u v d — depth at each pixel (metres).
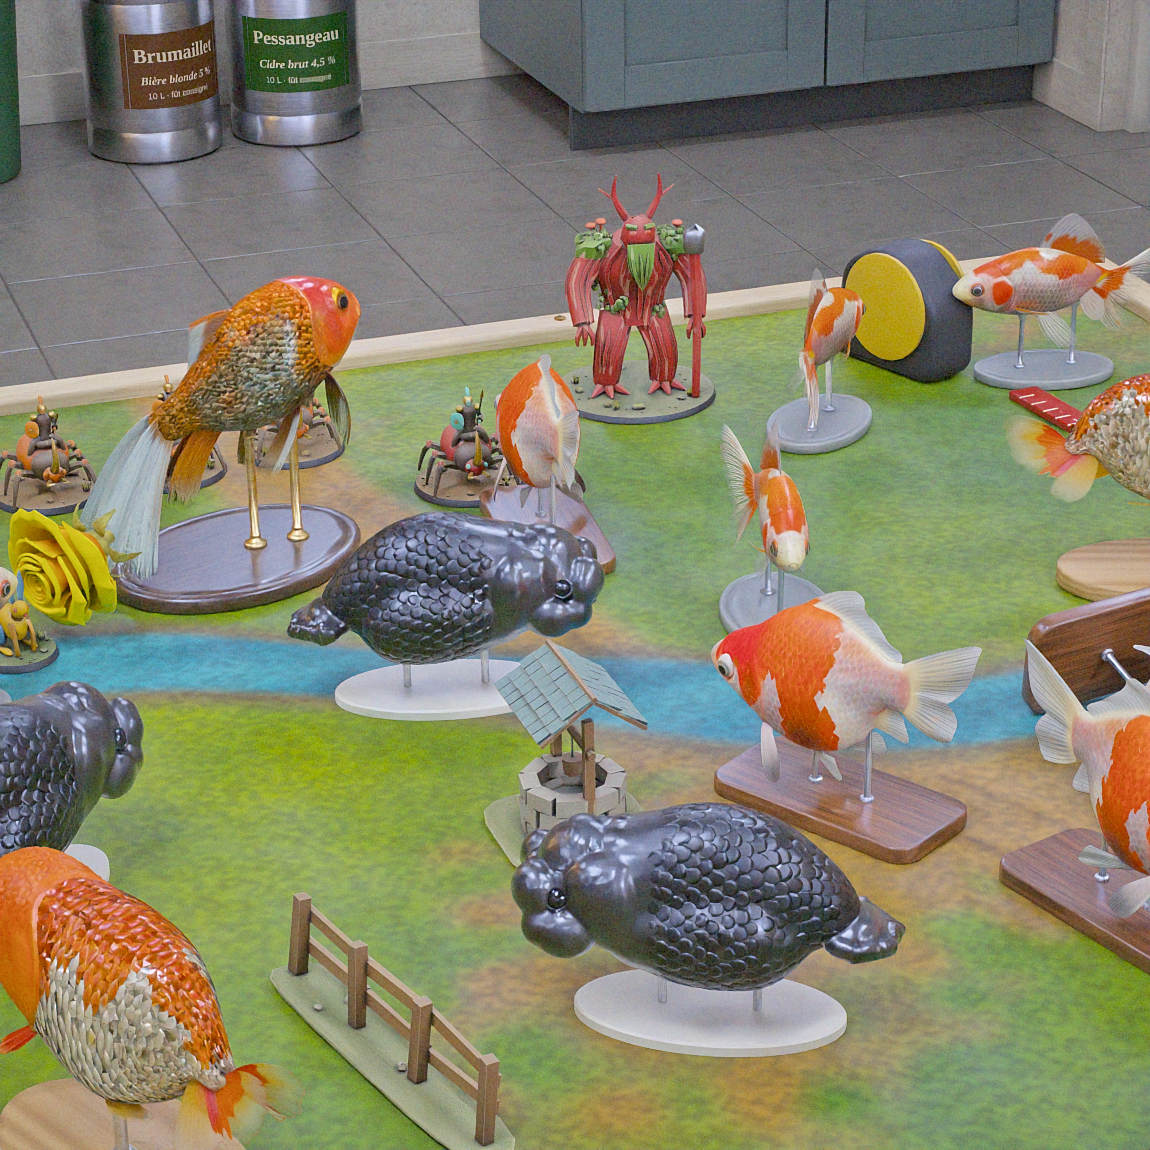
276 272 4.349
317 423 1.305
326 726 1.069
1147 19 4.902
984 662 1.111
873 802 0.998
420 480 1.276
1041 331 1.454
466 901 0.953
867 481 1.277
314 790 1.024
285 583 1.169
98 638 1.140
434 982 0.908
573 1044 0.876
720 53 4.879
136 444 1.148
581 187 4.731
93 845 0.990
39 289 4.290
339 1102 0.849
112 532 1.147
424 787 1.025
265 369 1.152
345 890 0.960
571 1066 0.865
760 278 4.295
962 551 1.207
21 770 0.911
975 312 1.481
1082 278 1.377
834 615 0.978
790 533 1.090
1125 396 1.134
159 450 1.159
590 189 4.720
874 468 1.291
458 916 0.944
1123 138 4.956
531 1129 0.836
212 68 4.889
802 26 4.903
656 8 4.806
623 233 1.330
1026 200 4.636
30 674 1.112
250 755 1.049
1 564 1.207
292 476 1.198
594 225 1.341
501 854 0.981
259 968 0.917
